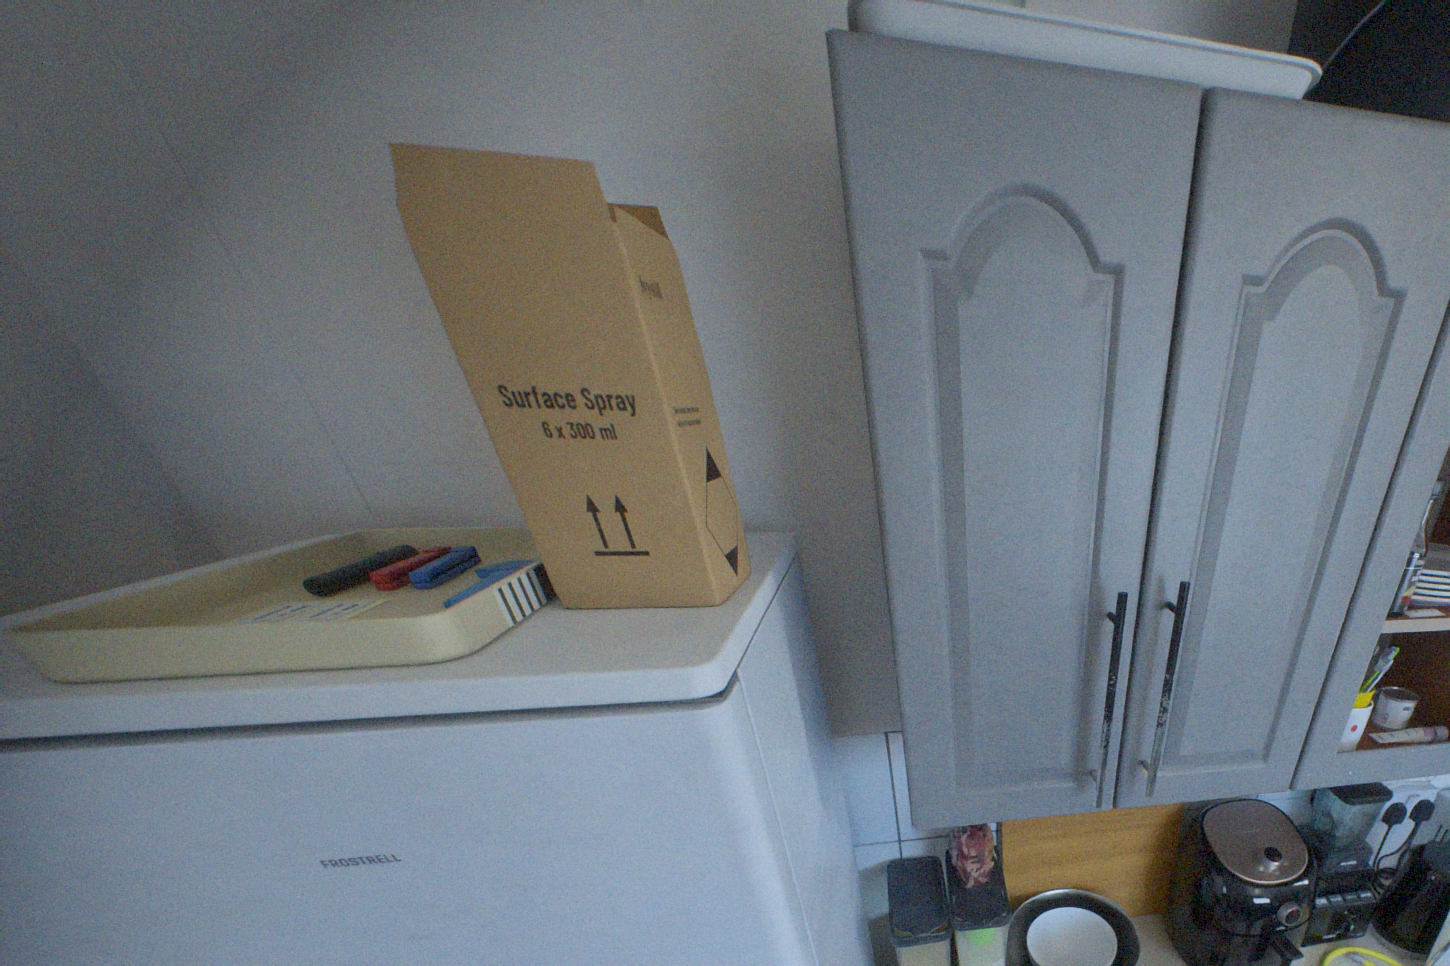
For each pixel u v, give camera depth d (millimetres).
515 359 405
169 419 665
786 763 609
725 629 471
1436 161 530
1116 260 520
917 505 593
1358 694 921
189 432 674
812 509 850
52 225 576
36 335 593
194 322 630
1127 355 561
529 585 484
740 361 743
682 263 684
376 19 552
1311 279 560
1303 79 494
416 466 732
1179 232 518
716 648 436
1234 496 657
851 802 1129
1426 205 546
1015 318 528
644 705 424
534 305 392
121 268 600
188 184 579
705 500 494
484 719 399
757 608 550
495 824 432
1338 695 845
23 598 567
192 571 559
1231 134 490
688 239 674
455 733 392
